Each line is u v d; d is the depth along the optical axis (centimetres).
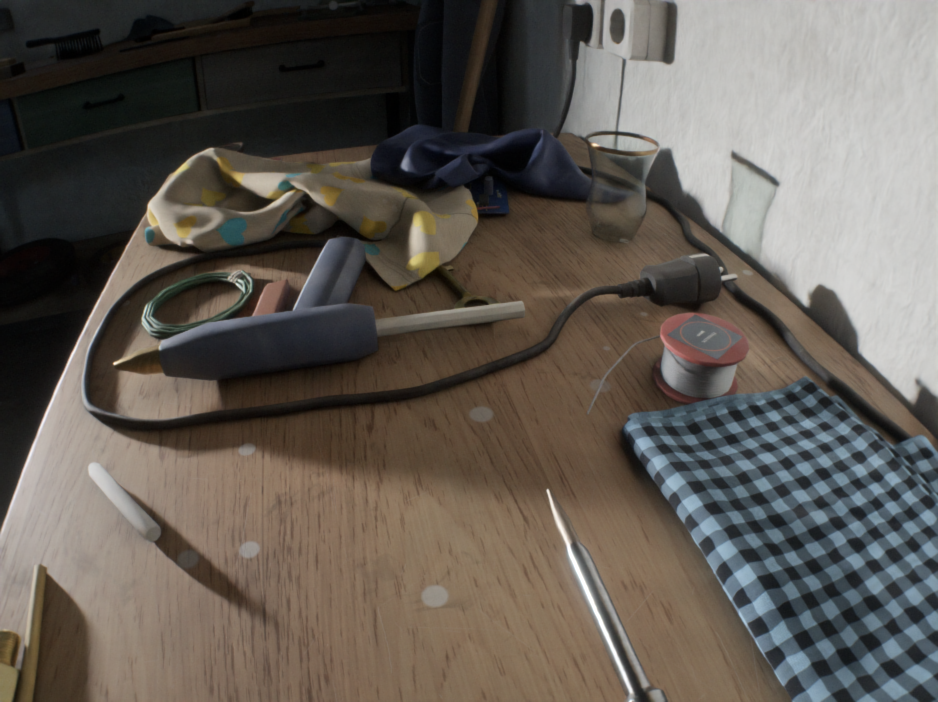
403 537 27.5
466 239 52.3
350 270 43.6
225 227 50.2
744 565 23.9
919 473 28.7
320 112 202.9
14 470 129.8
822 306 42.7
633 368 37.9
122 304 44.8
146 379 37.0
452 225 51.9
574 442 32.6
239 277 46.7
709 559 25.1
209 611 23.7
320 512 28.6
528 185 60.8
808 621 21.5
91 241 198.1
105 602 23.4
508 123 113.7
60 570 24.5
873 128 34.0
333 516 28.4
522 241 52.8
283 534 27.4
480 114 111.1
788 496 27.7
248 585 25.0
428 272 46.7
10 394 155.1
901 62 30.2
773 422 32.8
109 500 28.4
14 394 155.1
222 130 197.2
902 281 34.2
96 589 23.9
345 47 138.6
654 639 22.9
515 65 103.9
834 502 27.1
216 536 27.1
